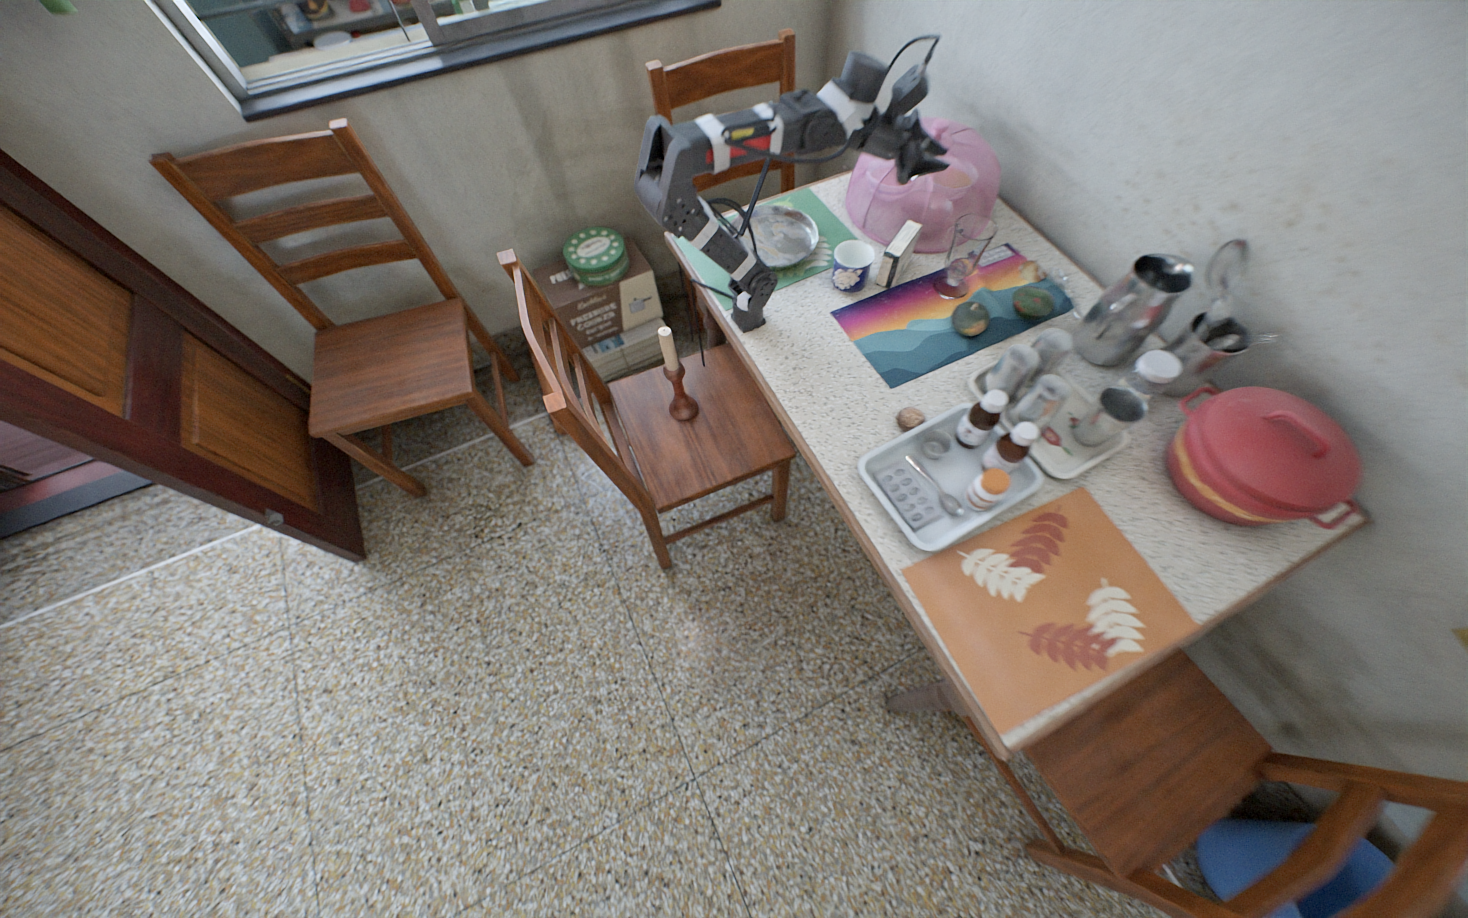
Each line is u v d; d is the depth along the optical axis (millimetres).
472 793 1328
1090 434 882
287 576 1591
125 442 1007
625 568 1595
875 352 1017
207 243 1283
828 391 976
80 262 1097
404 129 1279
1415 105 648
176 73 1039
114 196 1141
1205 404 842
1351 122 702
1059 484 884
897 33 1328
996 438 908
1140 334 915
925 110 1352
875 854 1264
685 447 1280
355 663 1474
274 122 1162
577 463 1764
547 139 1442
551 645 1493
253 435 1363
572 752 1368
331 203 1250
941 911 1214
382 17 2201
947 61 1230
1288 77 737
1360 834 762
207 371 1304
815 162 702
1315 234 781
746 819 1298
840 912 1214
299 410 1619
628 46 1352
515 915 1216
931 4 1204
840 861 1258
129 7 950
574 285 1662
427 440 1810
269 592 1569
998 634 770
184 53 1023
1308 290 816
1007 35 1075
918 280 1105
